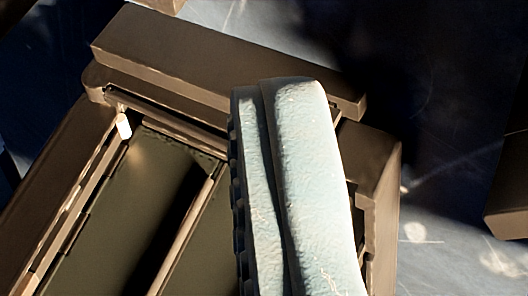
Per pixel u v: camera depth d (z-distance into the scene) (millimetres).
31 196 159
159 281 150
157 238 158
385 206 147
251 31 161
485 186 152
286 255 59
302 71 155
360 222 149
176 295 148
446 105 142
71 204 164
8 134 301
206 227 158
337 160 67
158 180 169
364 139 147
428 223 173
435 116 146
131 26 174
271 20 155
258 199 62
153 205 164
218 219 159
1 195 2770
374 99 153
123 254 157
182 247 156
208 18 167
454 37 129
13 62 248
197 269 151
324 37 149
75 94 237
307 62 156
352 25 142
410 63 140
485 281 176
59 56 224
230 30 165
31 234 152
